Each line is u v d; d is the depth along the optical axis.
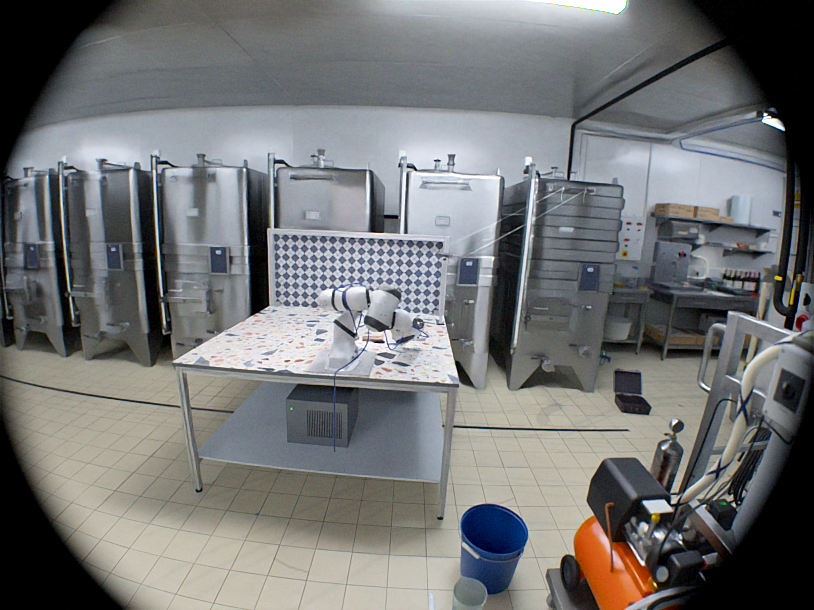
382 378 1.721
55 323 3.470
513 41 2.601
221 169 3.108
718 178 4.573
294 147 4.669
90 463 2.040
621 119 4.221
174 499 1.871
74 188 3.162
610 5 1.828
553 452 2.512
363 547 1.687
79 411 2.600
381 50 2.902
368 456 2.053
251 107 4.537
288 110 4.566
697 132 3.947
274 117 4.592
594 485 1.251
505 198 3.835
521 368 3.437
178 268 3.283
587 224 3.104
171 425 2.583
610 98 3.568
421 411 2.580
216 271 3.271
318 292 2.990
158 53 2.805
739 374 3.939
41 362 3.372
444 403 3.180
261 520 1.803
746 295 4.184
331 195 3.133
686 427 2.812
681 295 4.182
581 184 3.057
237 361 1.834
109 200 3.182
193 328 3.428
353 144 4.645
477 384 3.483
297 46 2.837
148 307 3.470
